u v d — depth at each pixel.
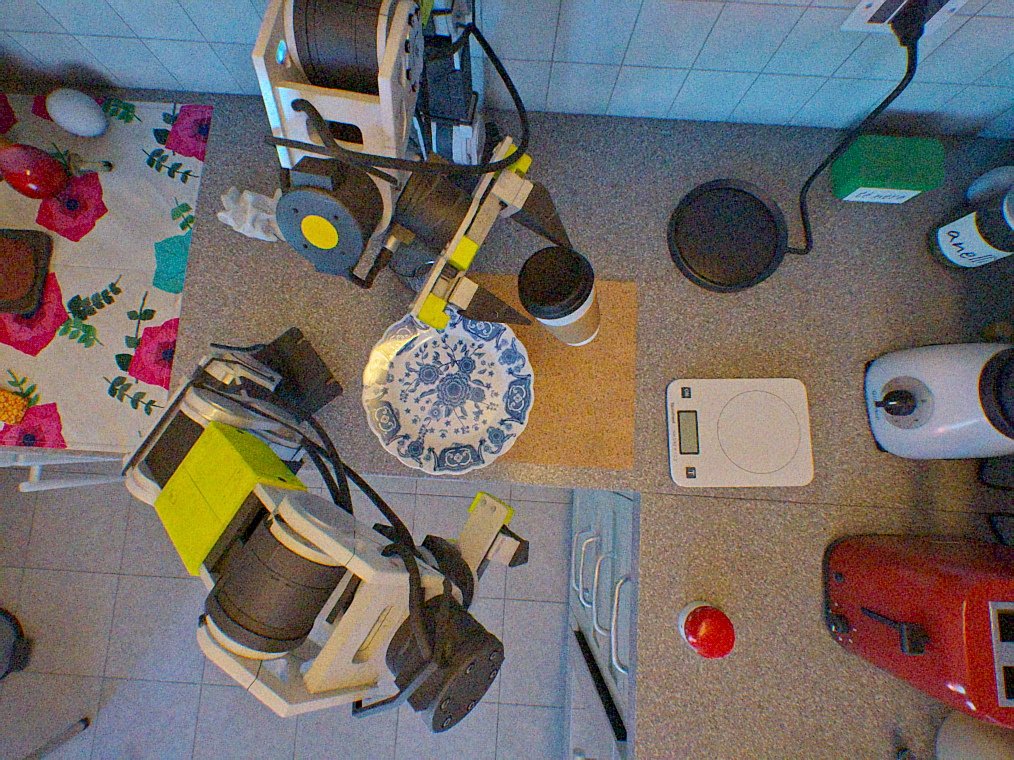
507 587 1.526
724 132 0.741
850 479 0.675
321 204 0.271
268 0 0.579
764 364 0.696
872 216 0.724
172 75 0.716
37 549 1.540
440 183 0.341
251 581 0.222
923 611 0.505
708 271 0.697
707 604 0.637
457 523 1.551
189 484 0.287
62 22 0.631
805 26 0.570
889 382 0.641
